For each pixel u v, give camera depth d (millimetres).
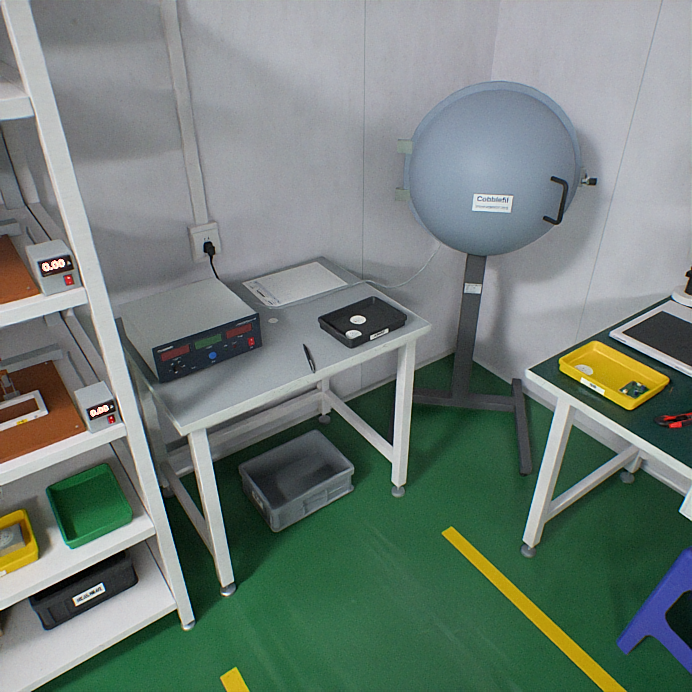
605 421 1414
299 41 1767
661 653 1687
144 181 1688
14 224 1297
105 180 1624
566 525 2066
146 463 1373
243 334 1594
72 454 1248
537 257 2390
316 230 2129
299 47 1776
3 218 1399
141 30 1508
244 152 1827
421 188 1815
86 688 1614
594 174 2062
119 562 1630
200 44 1607
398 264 2461
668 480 2224
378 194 2222
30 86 905
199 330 1524
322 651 1697
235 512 2121
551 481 1756
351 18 1832
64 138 965
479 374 2809
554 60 2044
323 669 1654
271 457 2217
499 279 2605
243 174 1859
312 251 2162
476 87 1765
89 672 1650
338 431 2478
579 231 2188
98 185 1619
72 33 1424
